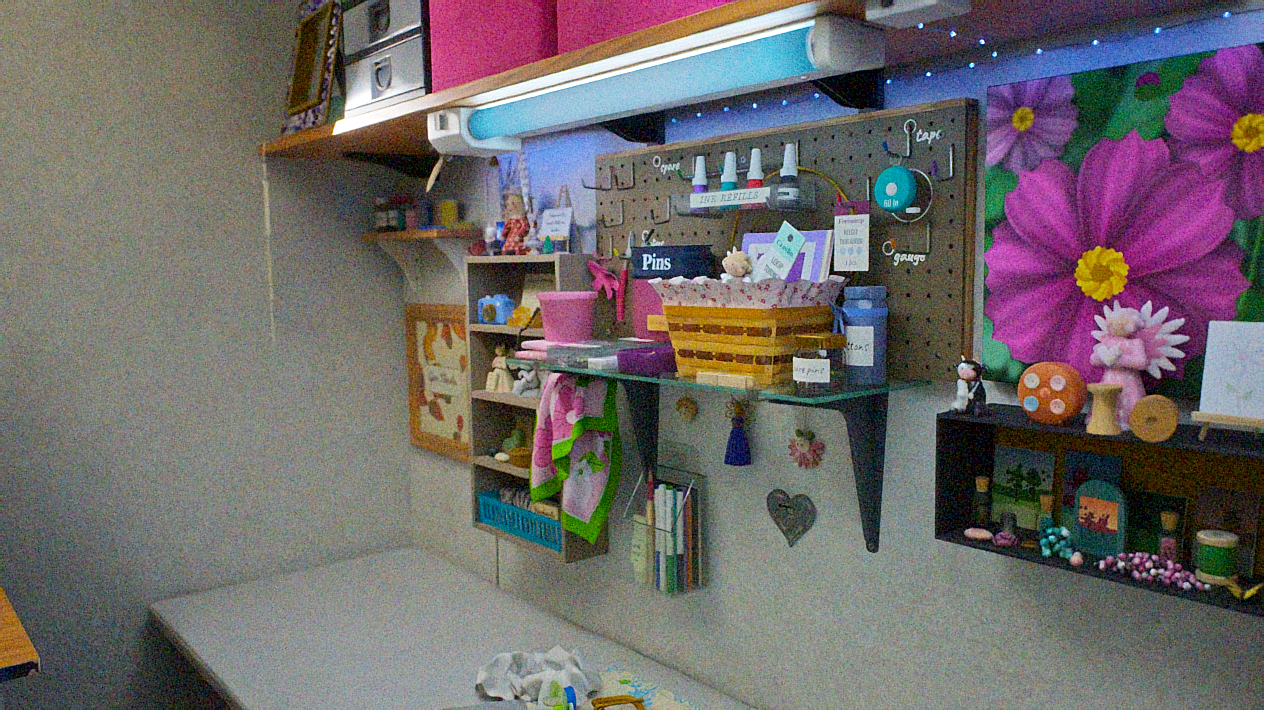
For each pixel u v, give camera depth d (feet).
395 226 6.151
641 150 4.431
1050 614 3.144
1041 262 3.020
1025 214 3.049
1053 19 2.773
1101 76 2.838
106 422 5.463
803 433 3.877
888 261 3.438
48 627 5.344
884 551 3.635
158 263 5.583
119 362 5.486
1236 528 2.671
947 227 3.247
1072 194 2.929
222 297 5.820
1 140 5.067
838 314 3.340
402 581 5.929
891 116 3.385
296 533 6.200
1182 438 2.572
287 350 6.090
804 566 3.949
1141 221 2.782
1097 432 2.653
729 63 2.918
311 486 6.244
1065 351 2.982
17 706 5.275
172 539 5.725
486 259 5.176
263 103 5.902
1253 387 2.409
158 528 5.672
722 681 4.379
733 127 4.084
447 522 6.317
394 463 6.606
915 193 3.243
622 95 3.325
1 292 5.108
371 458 6.496
